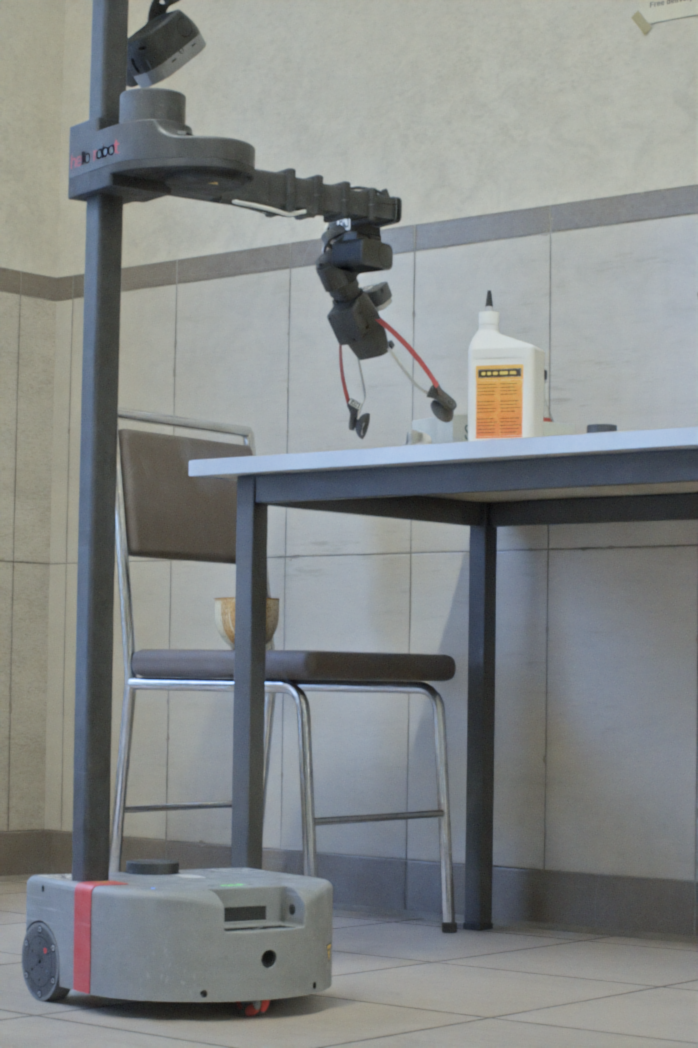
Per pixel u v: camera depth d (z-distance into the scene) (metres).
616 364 3.860
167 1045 2.595
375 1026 2.766
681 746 3.735
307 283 4.320
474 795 3.876
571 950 3.578
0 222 4.655
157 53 3.054
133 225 4.633
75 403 4.712
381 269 3.192
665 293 3.805
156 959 2.776
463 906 4.001
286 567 4.313
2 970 3.222
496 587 3.995
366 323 3.232
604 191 3.895
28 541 4.691
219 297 4.465
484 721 3.876
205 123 4.519
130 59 3.065
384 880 4.118
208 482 3.997
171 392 4.535
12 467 4.663
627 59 3.879
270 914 2.878
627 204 3.863
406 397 4.150
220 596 4.418
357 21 4.277
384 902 4.115
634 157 3.859
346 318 3.206
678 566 3.759
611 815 3.814
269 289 4.381
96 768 2.895
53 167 4.772
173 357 4.537
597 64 3.919
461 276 4.084
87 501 2.917
